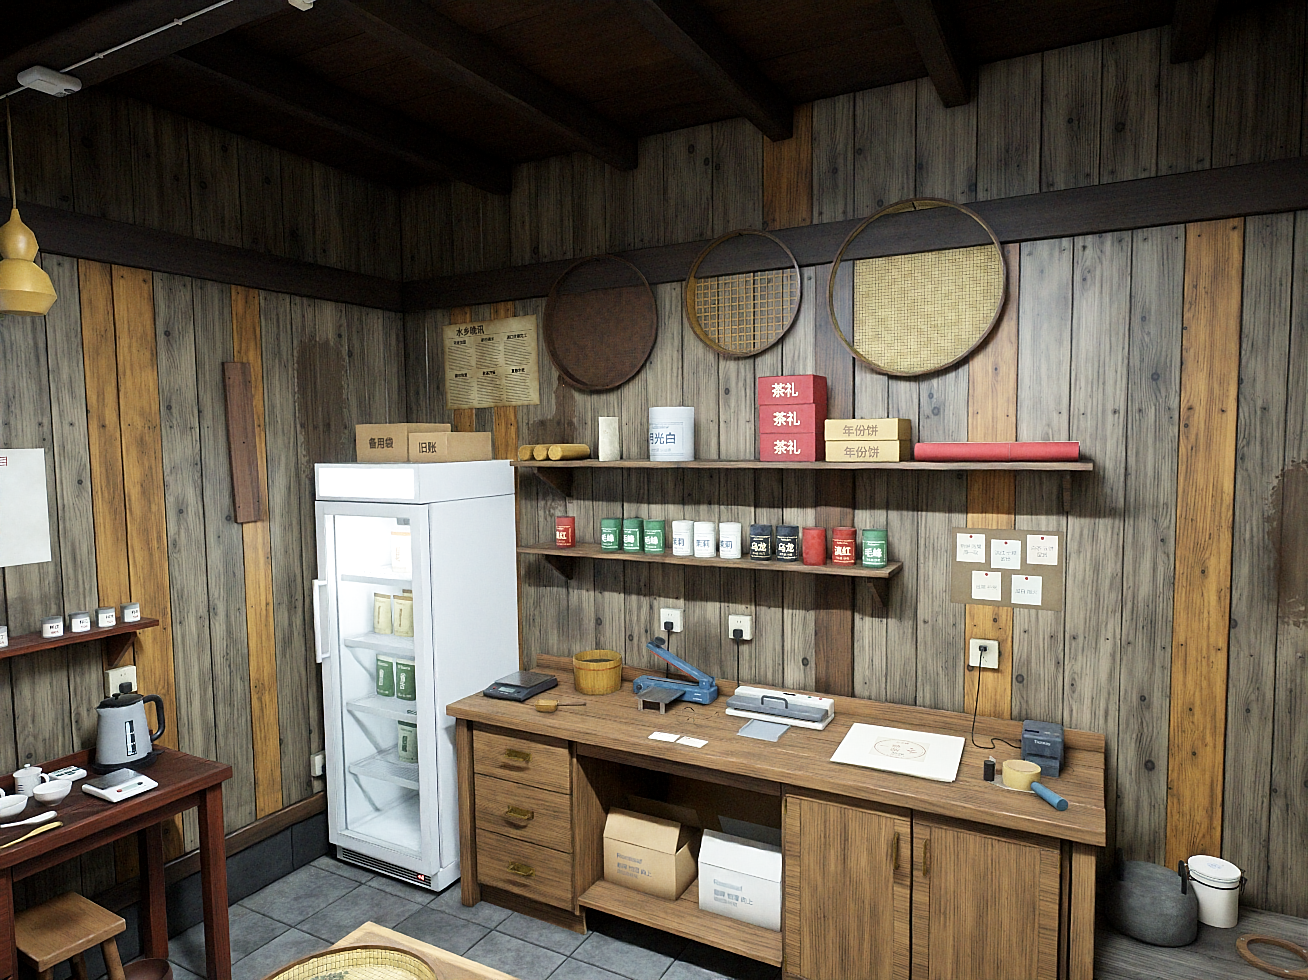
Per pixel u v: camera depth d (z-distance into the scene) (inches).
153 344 113.86
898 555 113.39
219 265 120.87
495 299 142.42
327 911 124.20
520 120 120.63
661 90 110.77
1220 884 90.90
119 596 110.68
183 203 117.18
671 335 127.87
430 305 149.66
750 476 123.15
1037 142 101.72
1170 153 95.25
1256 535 93.82
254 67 97.64
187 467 118.54
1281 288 91.19
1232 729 96.21
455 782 129.65
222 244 121.20
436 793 125.93
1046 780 93.43
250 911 124.48
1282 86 89.92
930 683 112.52
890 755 100.07
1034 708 106.42
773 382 110.95
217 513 122.79
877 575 105.94
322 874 134.80
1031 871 85.97
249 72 97.08
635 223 129.54
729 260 121.10
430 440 128.75
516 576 142.20
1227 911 90.99
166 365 115.54
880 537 108.14
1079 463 92.54
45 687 103.11
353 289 142.63
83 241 104.66
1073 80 99.43
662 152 126.44
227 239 123.21
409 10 85.88
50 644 97.10
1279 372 91.79
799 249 115.92
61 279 103.66
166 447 115.80
